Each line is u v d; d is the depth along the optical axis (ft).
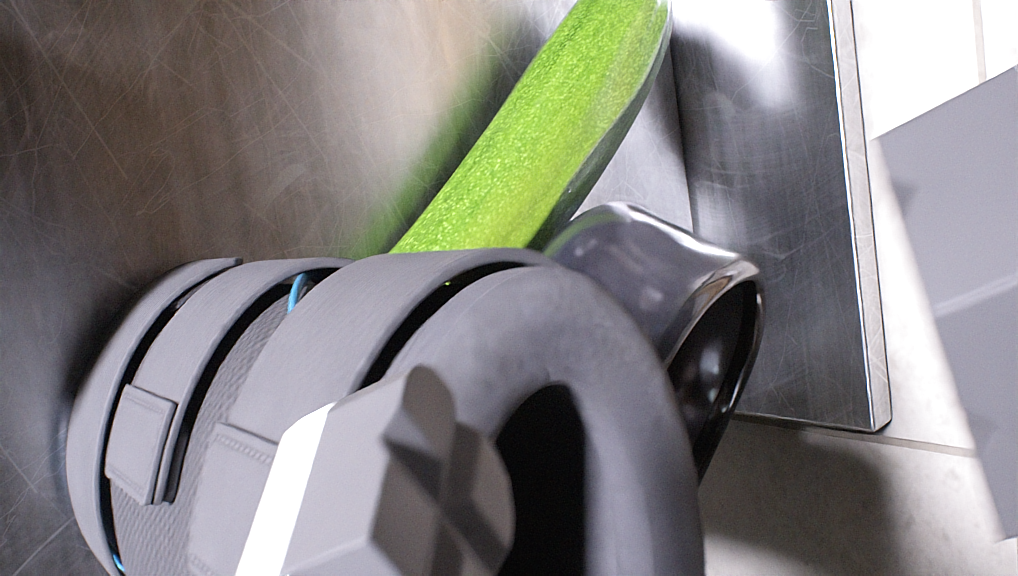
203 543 0.475
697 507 0.491
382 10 1.106
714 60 1.374
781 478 1.513
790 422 1.475
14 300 0.859
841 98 1.217
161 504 0.617
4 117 0.853
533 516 0.561
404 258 0.509
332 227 1.066
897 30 1.199
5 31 0.853
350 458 0.233
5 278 0.854
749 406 1.454
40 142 0.872
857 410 1.291
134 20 0.925
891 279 1.277
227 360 0.607
